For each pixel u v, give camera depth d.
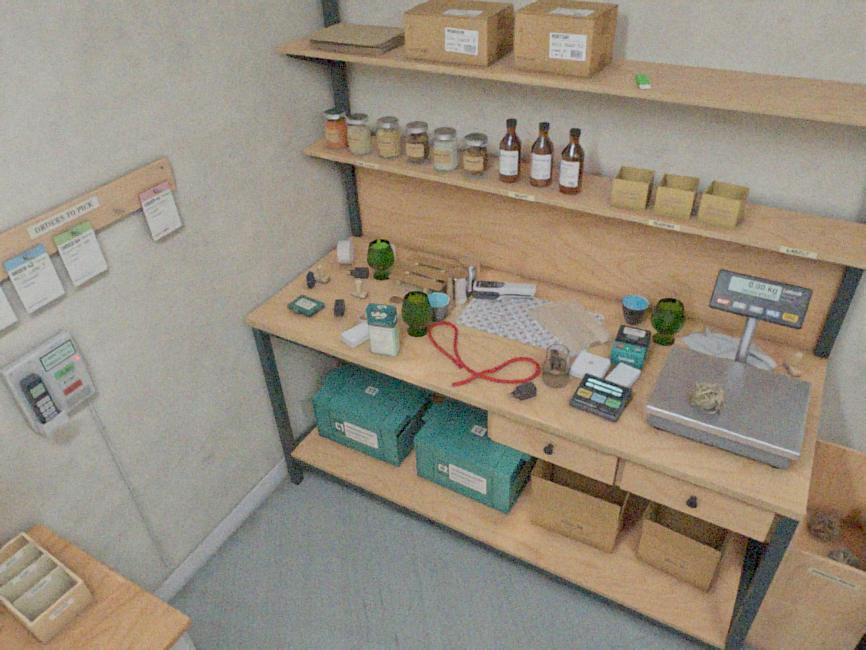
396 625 2.351
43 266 1.668
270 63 2.193
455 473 2.502
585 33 1.672
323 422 2.767
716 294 1.826
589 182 2.060
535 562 2.307
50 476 1.879
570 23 1.679
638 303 2.240
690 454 1.762
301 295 2.414
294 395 2.828
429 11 1.859
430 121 2.366
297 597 2.453
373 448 2.692
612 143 2.078
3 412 1.706
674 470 1.726
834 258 1.668
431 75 2.265
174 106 1.911
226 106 2.079
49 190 1.655
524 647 2.271
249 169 2.239
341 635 2.330
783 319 1.754
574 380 2.014
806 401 1.775
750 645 2.237
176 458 2.304
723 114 1.873
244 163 2.212
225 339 2.360
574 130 1.905
